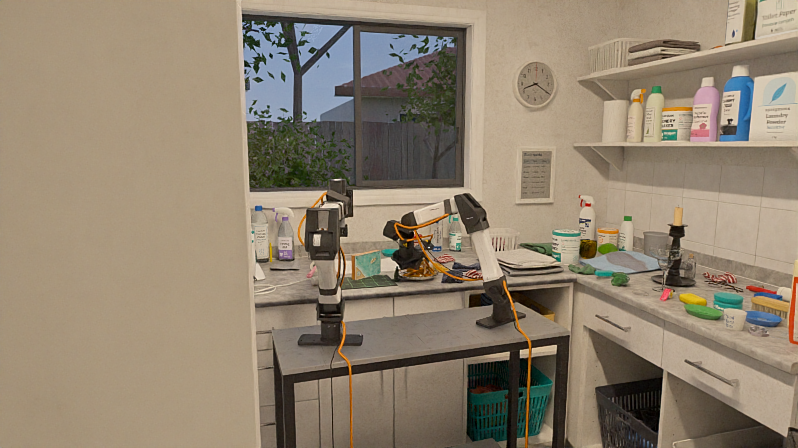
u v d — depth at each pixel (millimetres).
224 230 285
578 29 2785
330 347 1575
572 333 2285
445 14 2563
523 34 2706
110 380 282
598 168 2944
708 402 1846
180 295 284
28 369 272
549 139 2835
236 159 281
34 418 276
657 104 2379
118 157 267
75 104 259
